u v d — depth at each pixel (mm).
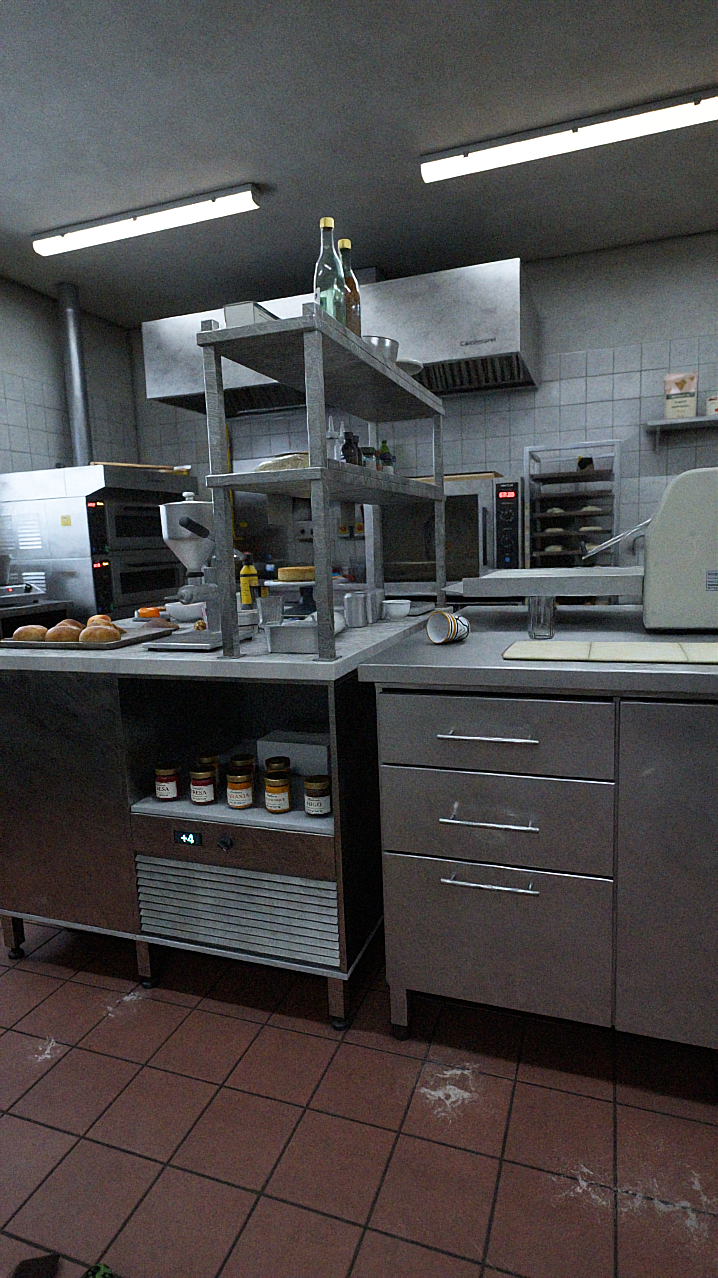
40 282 4135
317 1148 1336
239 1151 1336
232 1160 1318
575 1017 1439
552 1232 1158
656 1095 1430
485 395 4313
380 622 2161
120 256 3813
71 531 3688
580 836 1381
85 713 1749
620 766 1335
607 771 1345
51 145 2747
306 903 1623
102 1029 1692
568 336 4108
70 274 4033
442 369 4183
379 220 3505
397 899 1539
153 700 1835
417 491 2148
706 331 3867
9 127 2620
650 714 1303
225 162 2918
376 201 3306
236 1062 1568
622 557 4183
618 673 1283
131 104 2513
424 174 2938
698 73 2466
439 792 1469
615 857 1385
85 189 3092
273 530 4928
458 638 1681
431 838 1490
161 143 2763
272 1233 1175
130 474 3767
